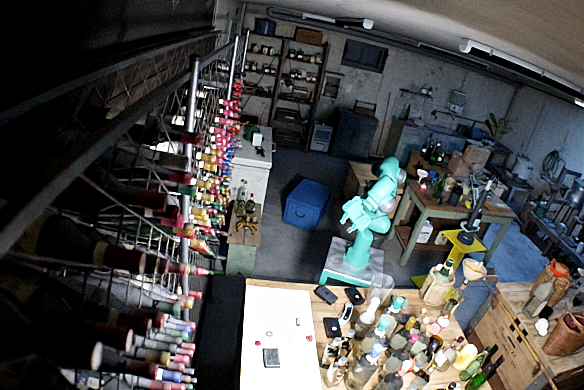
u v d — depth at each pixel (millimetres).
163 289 966
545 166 4990
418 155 4207
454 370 1340
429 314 1681
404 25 2010
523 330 1667
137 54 902
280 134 5625
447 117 6144
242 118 5770
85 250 350
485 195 2549
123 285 689
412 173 4212
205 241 1911
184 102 1524
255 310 1511
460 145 5789
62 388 289
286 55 5410
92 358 237
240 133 3606
